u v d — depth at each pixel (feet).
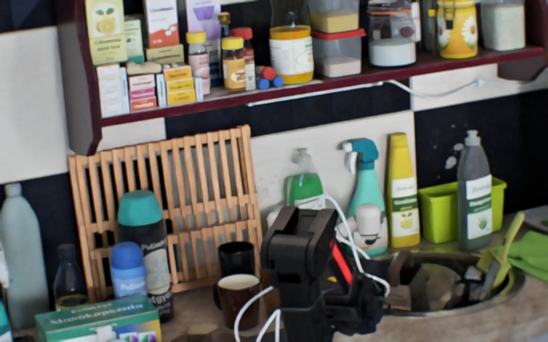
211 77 8.663
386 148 9.636
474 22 9.028
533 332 8.075
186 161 8.850
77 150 8.411
